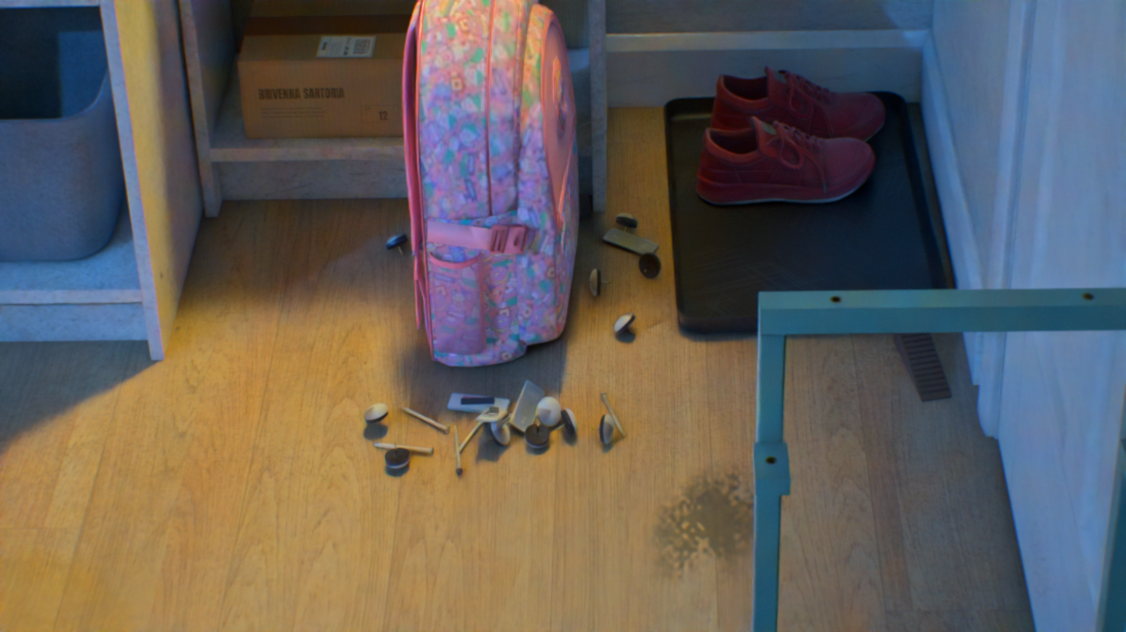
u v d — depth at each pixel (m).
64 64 3.023
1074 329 1.482
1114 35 2.004
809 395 2.774
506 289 2.782
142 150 2.760
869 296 1.488
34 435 2.768
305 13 3.114
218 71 3.135
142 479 2.696
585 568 2.549
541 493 2.651
